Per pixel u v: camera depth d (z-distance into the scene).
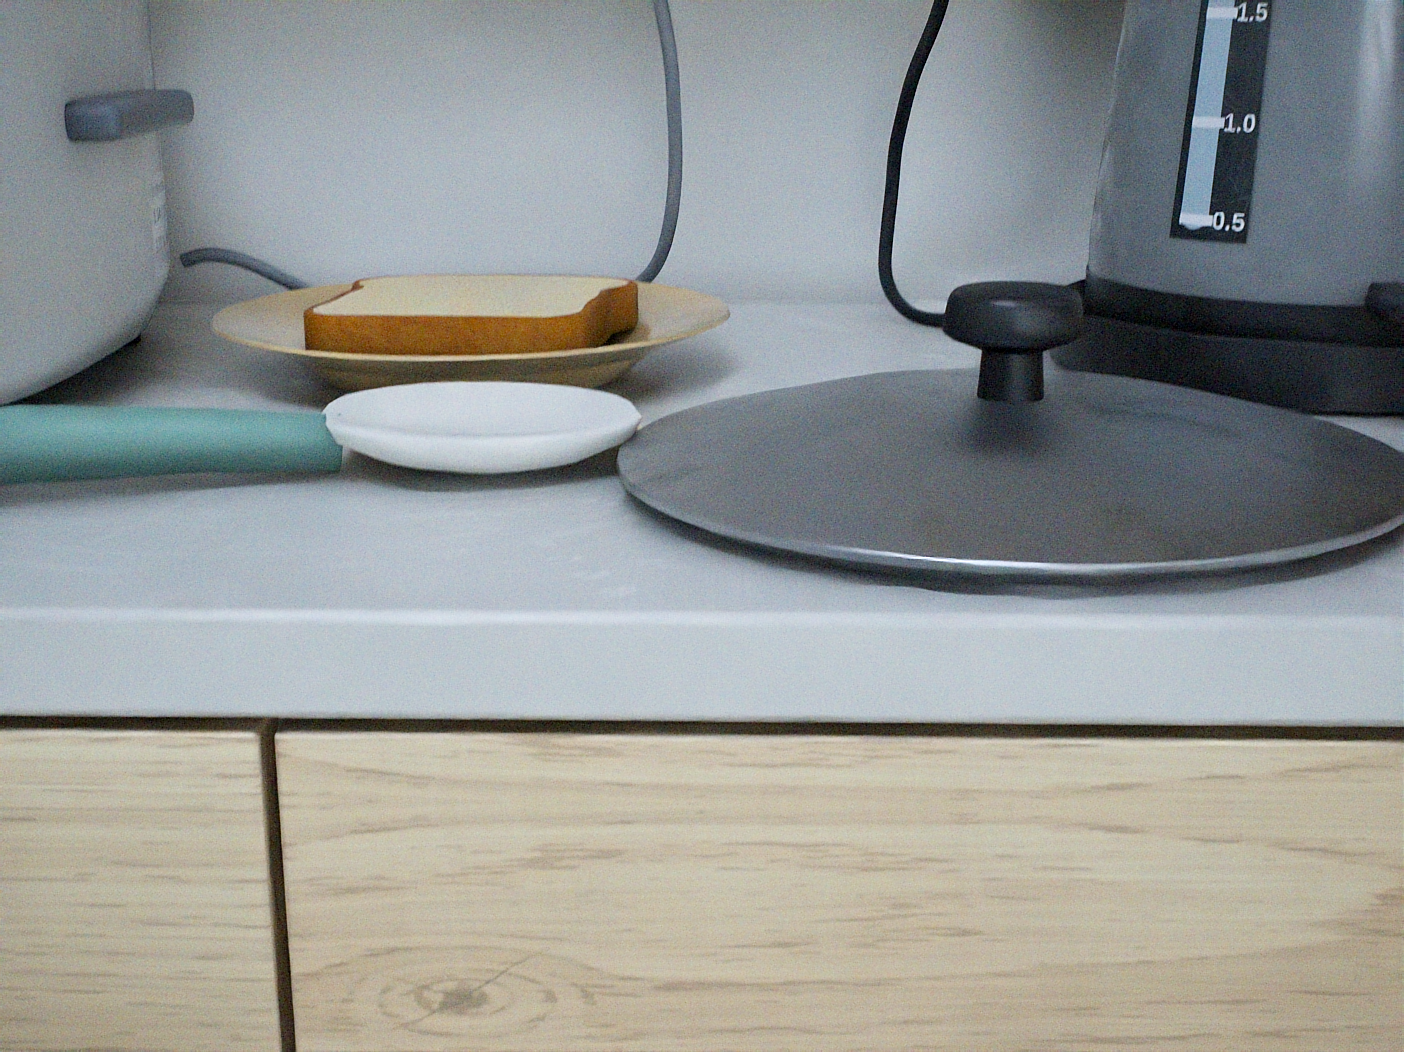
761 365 0.674
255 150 0.811
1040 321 0.479
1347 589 0.414
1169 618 0.397
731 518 0.440
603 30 0.793
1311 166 0.583
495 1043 0.430
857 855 0.415
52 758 0.415
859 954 0.421
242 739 0.413
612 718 0.407
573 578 0.425
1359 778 0.406
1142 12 0.626
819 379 0.649
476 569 0.432
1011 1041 0.426
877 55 0.792
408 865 0.419
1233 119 0.593
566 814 0.415
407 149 0.809
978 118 0.797
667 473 0.476
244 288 0.827
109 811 0.418
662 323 0.675
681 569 0.431
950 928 0.419
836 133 0.801
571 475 0.518
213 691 0.408
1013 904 0.417
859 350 0.702
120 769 0.416
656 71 0.796
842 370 0.664
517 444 0.492
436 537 0.458
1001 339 0.480
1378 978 0.419
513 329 0.605
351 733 0.412
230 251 0.727
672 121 0.727
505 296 0.653
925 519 0.425
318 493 0.500
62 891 0.424
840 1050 0.428
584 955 0.424
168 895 0.423
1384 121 0.577
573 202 0.812
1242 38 0.588
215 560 0.440
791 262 0.816
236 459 0.501
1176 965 0.419
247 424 0.502
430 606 0.406
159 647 0.405
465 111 0.804
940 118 0.798
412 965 0.426
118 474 0.494
